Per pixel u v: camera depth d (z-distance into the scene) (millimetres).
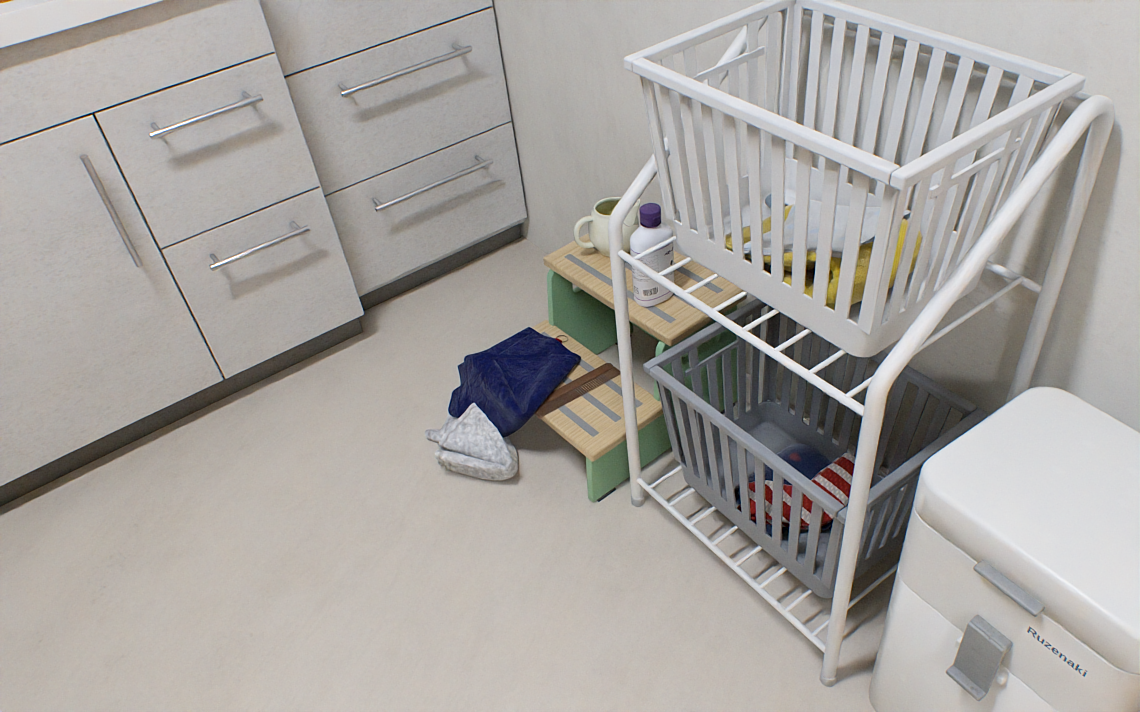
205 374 1672
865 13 999
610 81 1547
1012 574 838
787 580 1352
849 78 1119
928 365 1239
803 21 1136
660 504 1484
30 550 1534
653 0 1355
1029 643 862
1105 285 964
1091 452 896
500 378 1515
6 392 1465
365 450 1644
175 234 1506
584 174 1768
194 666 1334
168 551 1506
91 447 1671
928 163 746
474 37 1748
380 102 1696
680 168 1015
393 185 1802
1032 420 935
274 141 1528
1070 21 863
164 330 1580
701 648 1279
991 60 897
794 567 1253
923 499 902
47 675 1343
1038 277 1029
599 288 1503
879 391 850
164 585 1453
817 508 1100
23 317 1422
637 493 1463
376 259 1866
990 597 880
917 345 842
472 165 1894
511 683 1266
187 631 1382
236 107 1419
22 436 1518
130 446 1710
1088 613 778
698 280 1494
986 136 779
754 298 1495
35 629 1409
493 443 1536
